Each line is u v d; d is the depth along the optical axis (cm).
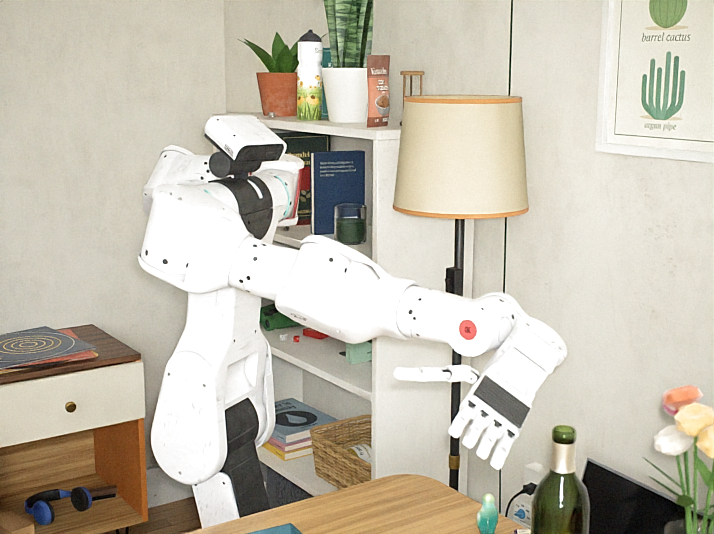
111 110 312.4
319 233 255.5
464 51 232.6
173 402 187.6
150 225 162.7
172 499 347.4
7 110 294.5
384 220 220.1
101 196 315.3
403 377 123.3
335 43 242.9
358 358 250.9
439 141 196.6
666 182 189.5
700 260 185.2
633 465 204.4
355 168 255.8
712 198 181.5
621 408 205.3
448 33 236.6
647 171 192.9
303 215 277.7
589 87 202.6
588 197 206.2
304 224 271.0
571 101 207.0
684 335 190.1
